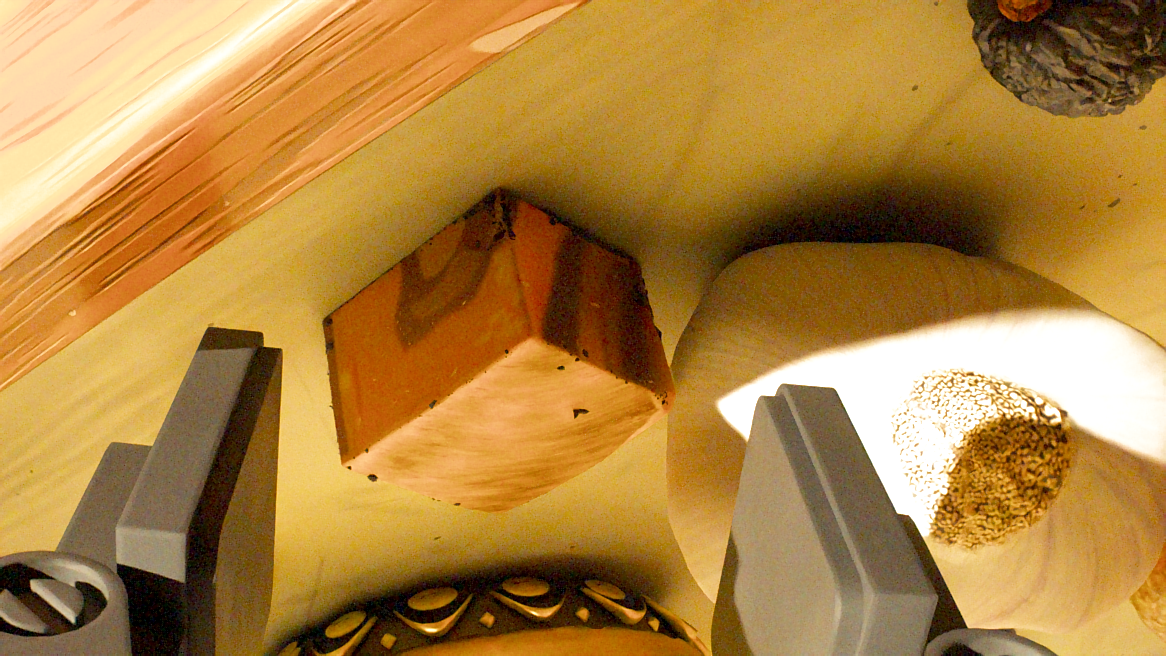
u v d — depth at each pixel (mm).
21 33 117
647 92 163
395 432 169
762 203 185
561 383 168
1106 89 147
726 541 170
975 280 180
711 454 174
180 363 187
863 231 195
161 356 185
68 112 107
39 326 117
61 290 114
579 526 252
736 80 164
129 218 109
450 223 175
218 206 110
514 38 102
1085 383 176
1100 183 198
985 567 176
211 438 113
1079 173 195
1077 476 172
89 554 109
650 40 156
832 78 168
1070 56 144
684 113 167
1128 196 202
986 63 153
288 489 220
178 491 105
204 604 103
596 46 155
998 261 196
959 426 169
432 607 251
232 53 101
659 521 257
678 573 278
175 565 100
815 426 130
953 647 104
